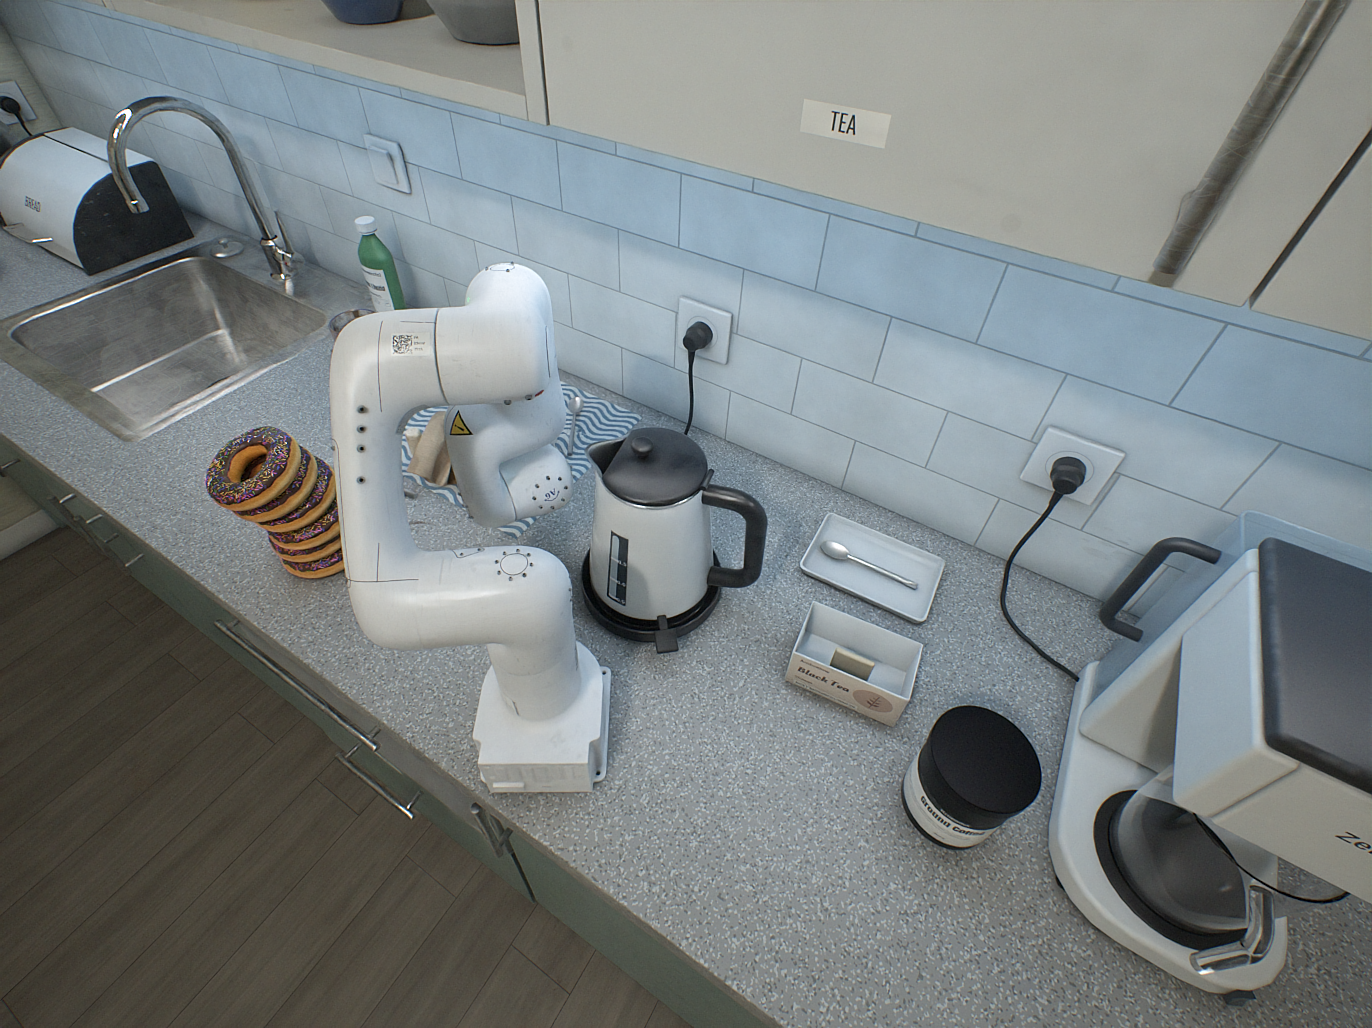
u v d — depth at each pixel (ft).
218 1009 4.078
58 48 4.828
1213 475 2.307
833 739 2.391
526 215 3.326
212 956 4.262
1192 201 0.948
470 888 4.574
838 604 2.808
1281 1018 1.864
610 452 2.492
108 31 4.351
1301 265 1.031
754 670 2.577
